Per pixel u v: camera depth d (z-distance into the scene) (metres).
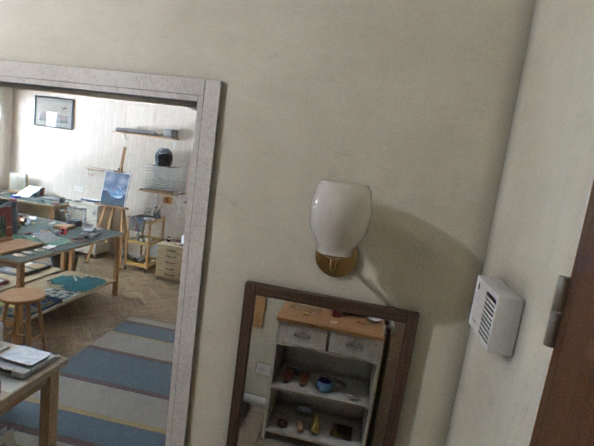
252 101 1.002
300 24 0.958
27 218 4.643
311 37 0.957
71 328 3.975
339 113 0.966
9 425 2.592
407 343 0.978
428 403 1.008
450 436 0.979
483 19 0.883
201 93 1.012
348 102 0.959
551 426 0.482
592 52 0.584
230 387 1.106
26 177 6.622
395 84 0.934
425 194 0.951
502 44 0.882
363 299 1.008
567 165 0.609
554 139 0.668
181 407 1.129
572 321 0.474
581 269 0.473
